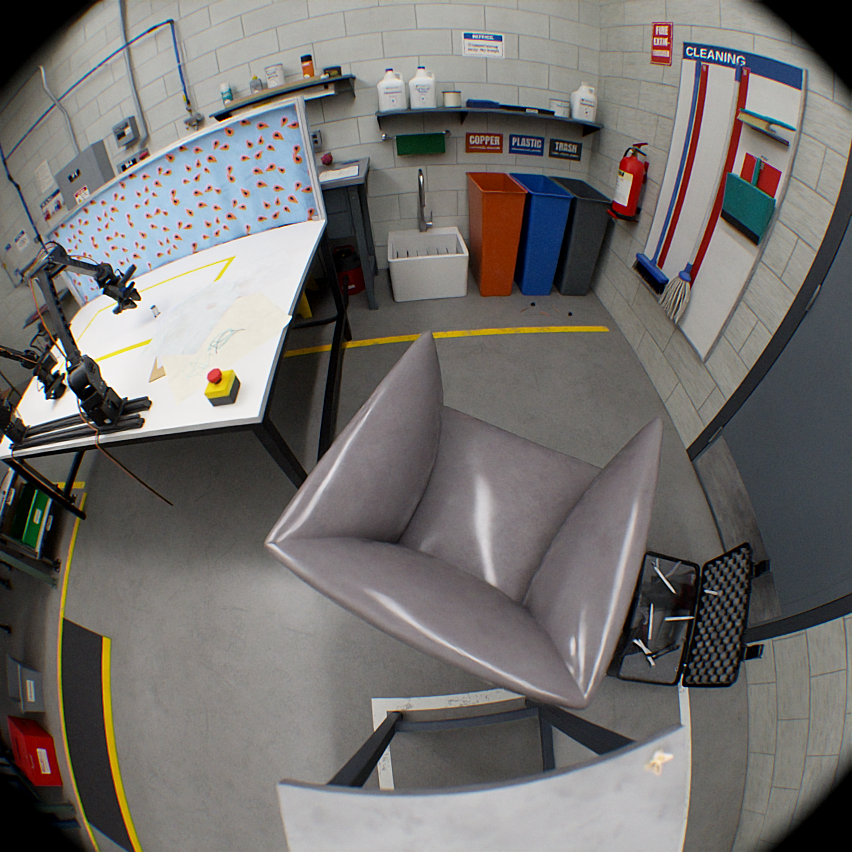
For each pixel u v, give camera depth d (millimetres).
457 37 1047
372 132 1601
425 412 855
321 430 1387
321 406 1746
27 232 1180
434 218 2176
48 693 670
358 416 776
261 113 918
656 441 693
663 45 550
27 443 721
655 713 807
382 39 1043
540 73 1227
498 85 1335
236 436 1672
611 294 2009
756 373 920
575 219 1703
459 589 607
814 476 632
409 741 880
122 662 949
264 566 1284
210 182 1134
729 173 672
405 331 2036
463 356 1888
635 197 1341
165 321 1027
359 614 548
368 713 948
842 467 496
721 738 623
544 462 958
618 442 1522
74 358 587
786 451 782
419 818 245
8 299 1546
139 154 1190
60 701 672
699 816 378
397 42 1070
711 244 989
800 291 597
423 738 886
